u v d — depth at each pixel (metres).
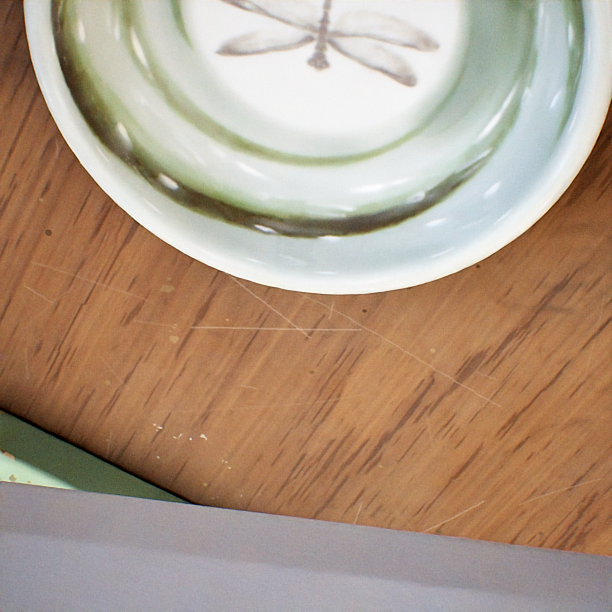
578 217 0.260
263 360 0.293
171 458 0.313
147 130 0.248
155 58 0.244
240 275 0.252
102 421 0.310
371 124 0.247
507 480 0.301
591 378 0.281
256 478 0.313
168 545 0.052
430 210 0.248
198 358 0.295
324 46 0.239
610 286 0.268
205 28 0.241
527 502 0.303
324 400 0.296
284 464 0.309
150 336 0.294
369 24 0.236
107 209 0.277
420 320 0.280
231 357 0.294
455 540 0.057
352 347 0.287
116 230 0.280
